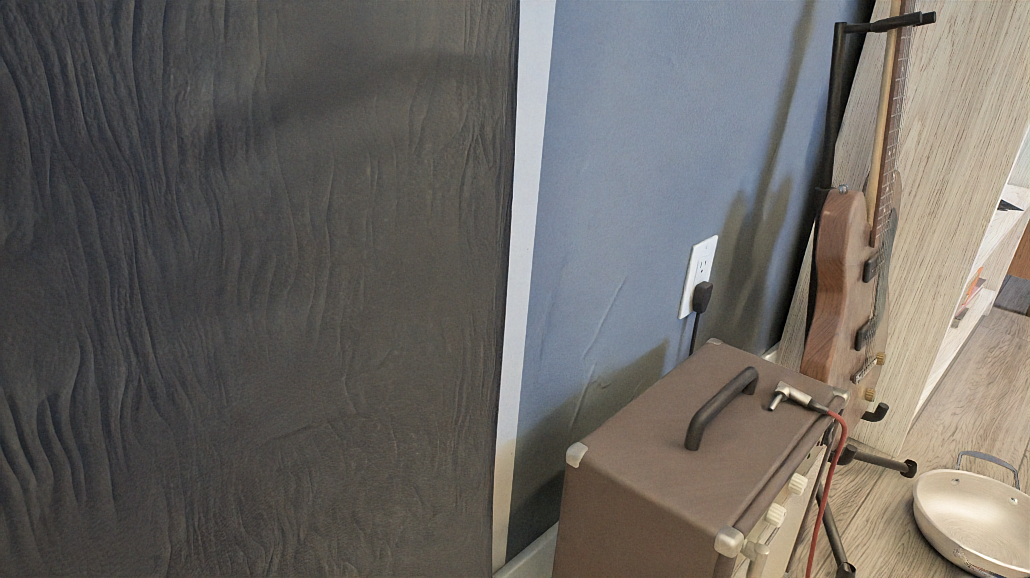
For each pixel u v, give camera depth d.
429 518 0.349
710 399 0.817
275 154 0.234
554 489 0.879
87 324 0.185
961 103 1.064
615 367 0.890
